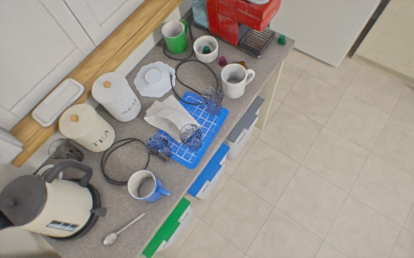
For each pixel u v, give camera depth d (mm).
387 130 1756
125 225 774
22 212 588
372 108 1826
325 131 1787
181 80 958
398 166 1659
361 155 1704
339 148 1734
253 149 1777
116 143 880
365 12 1471
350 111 1830
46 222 626
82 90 820
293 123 1828
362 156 1701
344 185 1640
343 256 1489
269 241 1549
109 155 865
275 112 1872
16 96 755
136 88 959
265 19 806
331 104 1862
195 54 988
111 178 833
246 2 780
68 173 851
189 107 908
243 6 794
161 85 942
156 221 771
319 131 1790
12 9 631
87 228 757
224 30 946
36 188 609
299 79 1962
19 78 734
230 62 972
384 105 1827
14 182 619
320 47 1866
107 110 856
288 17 1829
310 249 1516
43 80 795
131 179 735
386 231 1521
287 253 1517
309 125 1813
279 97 1916
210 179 1238
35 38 712
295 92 1922
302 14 1738
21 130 794
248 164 1740
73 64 854
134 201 799
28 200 597
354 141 1744
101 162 852
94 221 773
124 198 805
